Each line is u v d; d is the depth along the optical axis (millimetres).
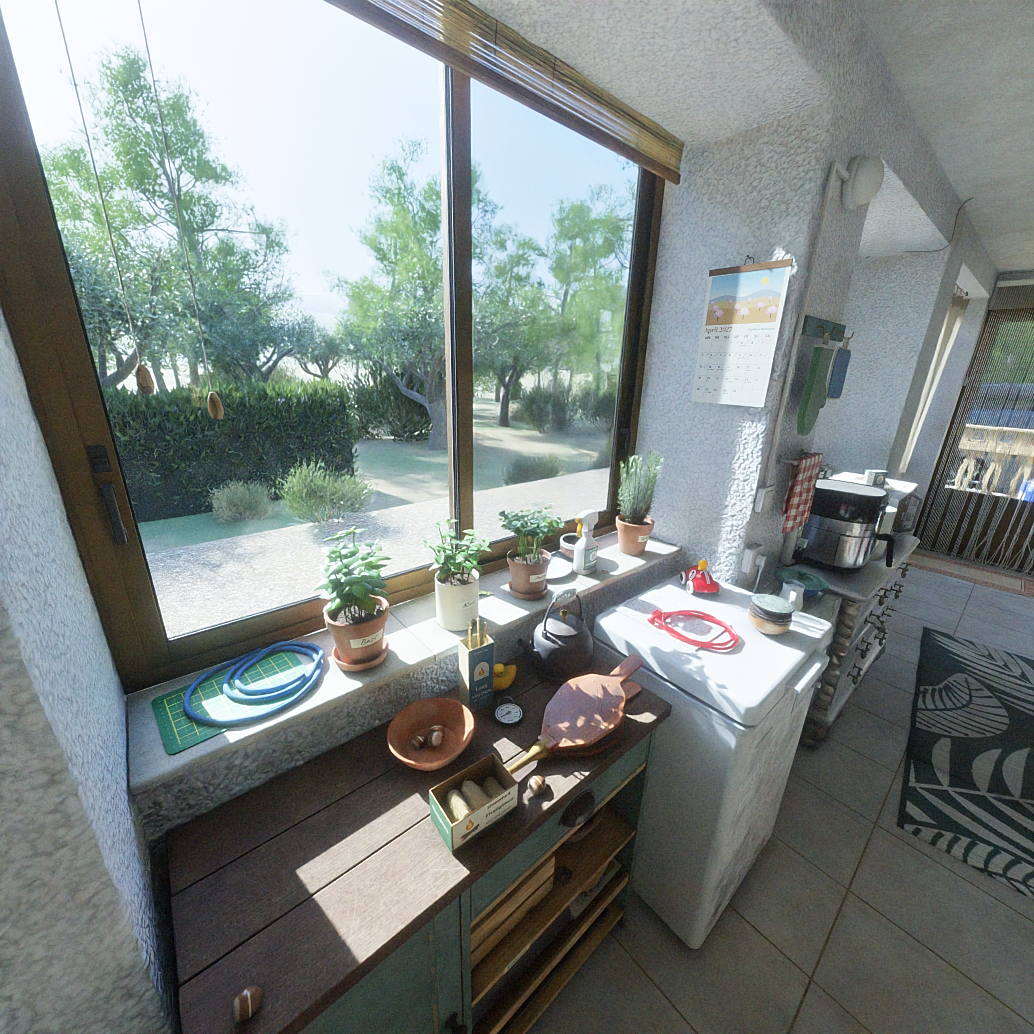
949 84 1279
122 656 809
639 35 890
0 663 381
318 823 733
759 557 1456
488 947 890
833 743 1936
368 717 932
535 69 963
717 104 1110
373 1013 651
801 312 1240
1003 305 3462
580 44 918
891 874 1431
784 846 1506
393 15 765
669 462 1592
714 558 1530
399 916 613
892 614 3010
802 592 1399
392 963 642
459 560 1000
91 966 490
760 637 1172
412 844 705
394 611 1137
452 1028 776
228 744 732
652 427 1618
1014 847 1523
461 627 1061
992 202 2111
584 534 1347
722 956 1217
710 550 1535
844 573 1800
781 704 1072
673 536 1636
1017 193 2001
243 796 775
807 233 1163
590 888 1154
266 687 842
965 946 1255
